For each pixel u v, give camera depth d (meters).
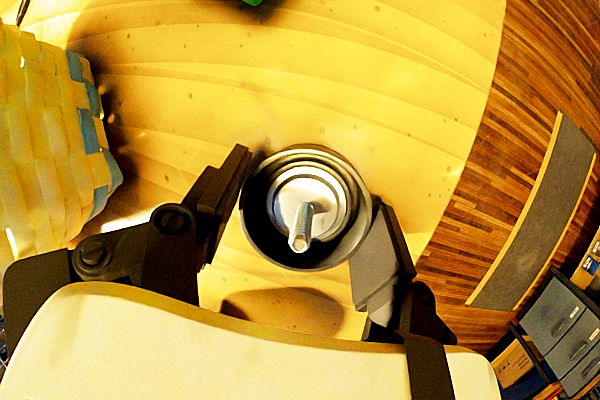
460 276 1.105
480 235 1.006
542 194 0.874
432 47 0.085
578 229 0.900
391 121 0.101
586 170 0.759
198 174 0.120
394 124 0.101
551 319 0.845
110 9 0.086
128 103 0.108
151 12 0.088
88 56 0.098
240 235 0.130
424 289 0.070
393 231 0.084
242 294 0.147
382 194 0.113
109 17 0.088
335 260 0.105
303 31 0.090
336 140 0.107
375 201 0.115
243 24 0.091
